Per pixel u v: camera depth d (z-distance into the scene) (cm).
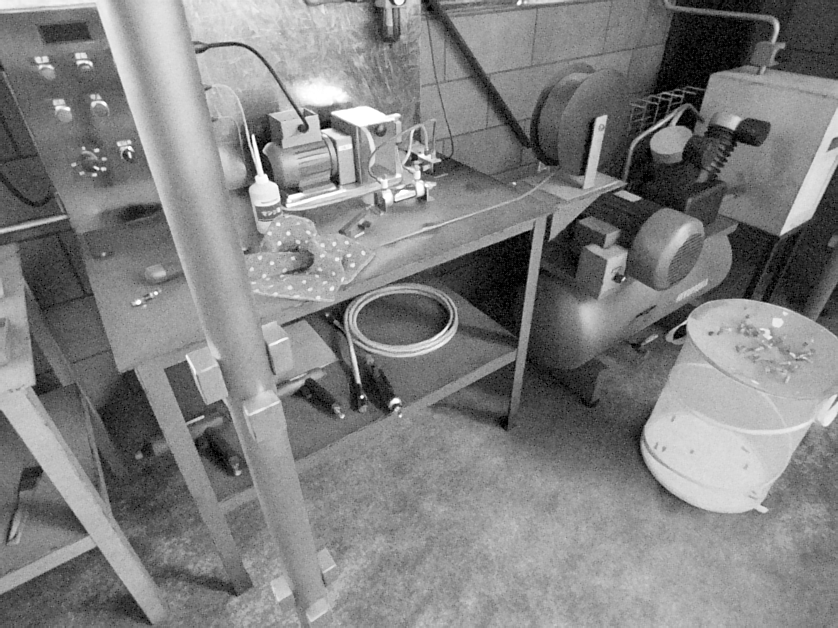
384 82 154.0
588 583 137.0
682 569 139.9
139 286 104.0
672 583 136.9
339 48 141.4
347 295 107.7
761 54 188.8
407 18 148.6
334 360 152.9
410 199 137.0
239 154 139.5
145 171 110.1
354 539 147.3
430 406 188.4
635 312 173.9
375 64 149.7
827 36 211.2
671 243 143.0
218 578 138.6
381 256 113.0
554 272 169.6
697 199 173.6
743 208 203.6
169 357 90.7
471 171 152.6
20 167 121.1
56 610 132.3
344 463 168.4
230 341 45.6
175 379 147.4
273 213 118.9
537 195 138.5
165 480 163.6
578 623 129.1
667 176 169.8
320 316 171.1
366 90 151.9
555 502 156.5
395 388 143.9
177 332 91.9
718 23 226.8
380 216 128.9
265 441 53.8
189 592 135.7
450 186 143.8
